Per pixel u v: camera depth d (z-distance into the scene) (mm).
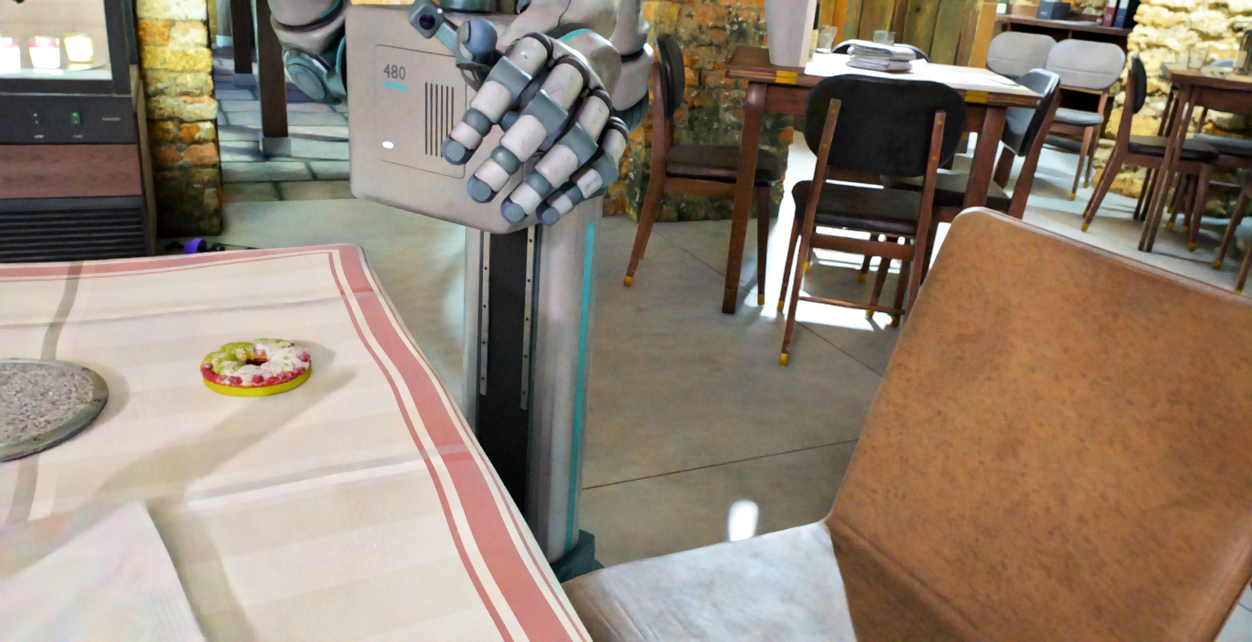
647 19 3750
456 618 471
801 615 958
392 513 554
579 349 1367
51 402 624
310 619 463
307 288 890
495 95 402
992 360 982
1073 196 5184
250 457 600
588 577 963
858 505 1086
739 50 3218
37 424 598
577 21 613
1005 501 942
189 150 3274
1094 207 4480
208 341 762
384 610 474
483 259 1348
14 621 427
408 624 465
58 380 655
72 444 598
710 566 1010
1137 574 815
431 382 715
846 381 2620
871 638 940
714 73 3901
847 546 1079
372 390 698
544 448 1398
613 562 1747
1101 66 5301
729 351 2757
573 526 1499
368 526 540
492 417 1433
